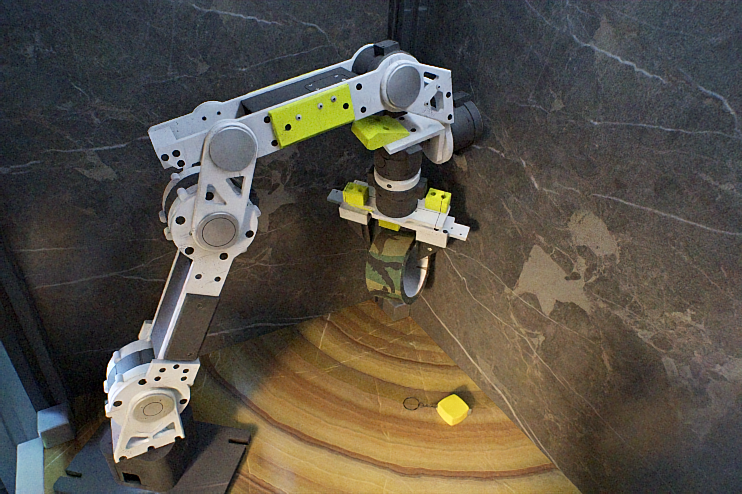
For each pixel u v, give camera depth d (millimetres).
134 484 581
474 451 664
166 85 570
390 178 564
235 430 662
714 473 458
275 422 688
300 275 822
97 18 505
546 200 557
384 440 672
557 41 495
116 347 704
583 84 481
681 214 428
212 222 450
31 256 584
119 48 528
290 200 738
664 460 502
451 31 628
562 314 577
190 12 547
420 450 661
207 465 615
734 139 379
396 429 689
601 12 448
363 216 655
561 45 492
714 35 374
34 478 603
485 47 583
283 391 737
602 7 446
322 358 801
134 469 564
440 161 581
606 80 459
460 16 607
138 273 666
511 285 643
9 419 1284
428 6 655
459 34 616
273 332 850
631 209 468
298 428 682
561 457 637
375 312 912
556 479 634
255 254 753
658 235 451
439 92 519
